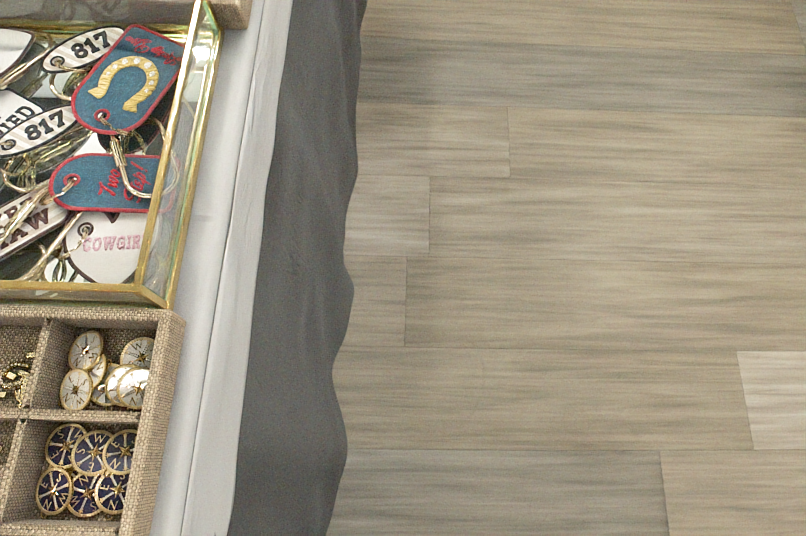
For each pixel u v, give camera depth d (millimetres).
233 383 393
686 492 1123
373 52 1506
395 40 1525
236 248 392
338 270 989
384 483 1107
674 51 1553
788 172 1421
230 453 383
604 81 1503
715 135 1454
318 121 875
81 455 301
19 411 293
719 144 1444
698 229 1349
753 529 1101
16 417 291
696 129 1458
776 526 1105
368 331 1221
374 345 1210
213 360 349
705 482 1131
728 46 1569
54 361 313
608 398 1188
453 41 1532
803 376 1223
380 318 1233
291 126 615
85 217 349
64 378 318
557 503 1106
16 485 283
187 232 364
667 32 1578
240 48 422
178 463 313
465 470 1122
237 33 427
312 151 838
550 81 1496
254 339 526
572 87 1491
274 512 661
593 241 1325
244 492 529
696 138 1448
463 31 1547
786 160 1434
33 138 367
